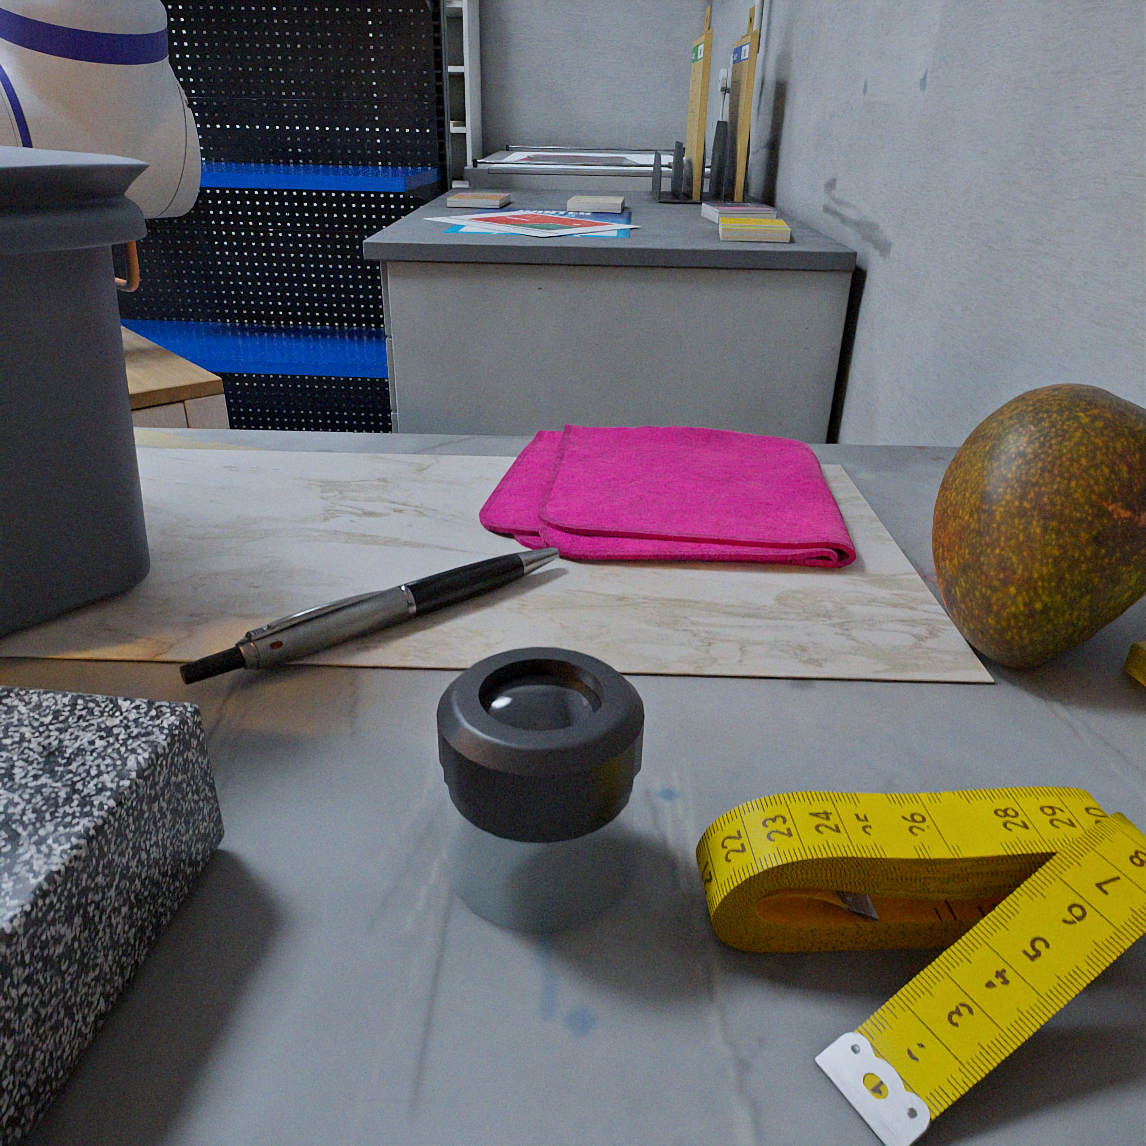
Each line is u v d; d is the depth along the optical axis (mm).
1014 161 889
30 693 198
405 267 1354
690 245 1350
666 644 298
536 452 448
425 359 1417
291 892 203
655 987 183
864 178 1367
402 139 2216
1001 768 246
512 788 177
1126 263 702
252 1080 164
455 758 184
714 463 426
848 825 187
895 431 1205
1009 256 895
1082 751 254
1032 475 271
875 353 1295
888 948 192
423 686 276
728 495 391
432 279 1361
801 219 1758
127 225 263
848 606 323
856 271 1395
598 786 182
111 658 285
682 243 1369
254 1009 177
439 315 1386
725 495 391
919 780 241
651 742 254
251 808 227
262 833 219
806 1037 174
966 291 993
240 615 310
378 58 2139
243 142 2243
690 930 196
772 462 426
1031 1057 171
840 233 1488
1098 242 741
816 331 1386
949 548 293
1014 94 893
